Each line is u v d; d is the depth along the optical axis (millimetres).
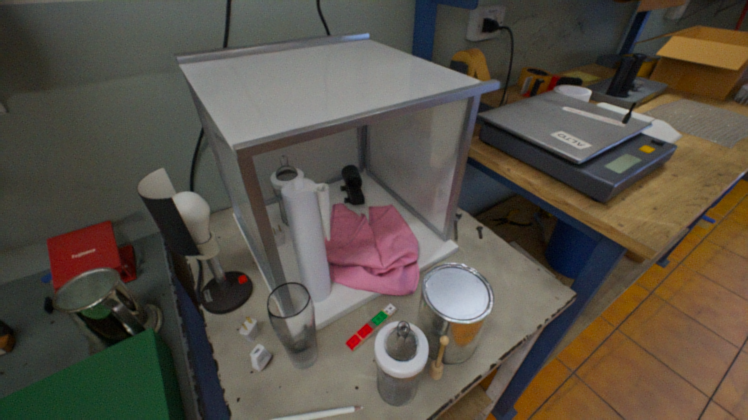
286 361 514
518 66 1175
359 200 770
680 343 1336
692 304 1485
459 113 544
